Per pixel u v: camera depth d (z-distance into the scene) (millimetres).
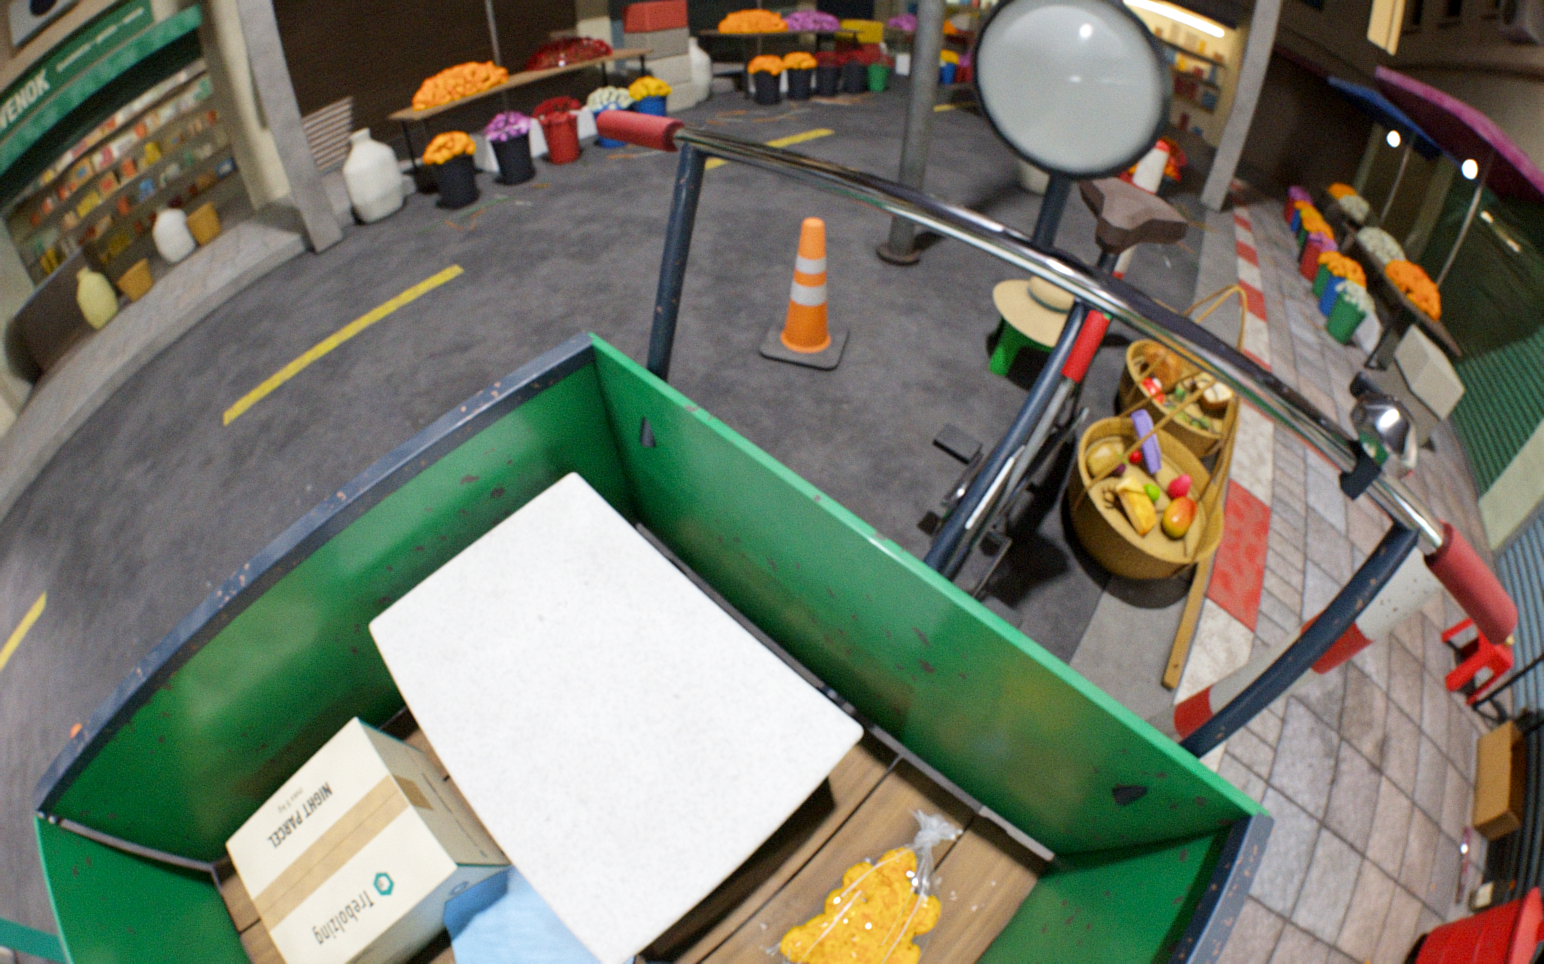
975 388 1684
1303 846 604
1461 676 605
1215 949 158
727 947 443
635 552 530
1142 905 263
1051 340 1500
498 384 521
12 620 762
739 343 1833
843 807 559
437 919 390
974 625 360
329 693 495
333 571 442
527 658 452
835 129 3758
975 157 3456
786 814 368
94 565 1102
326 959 265
